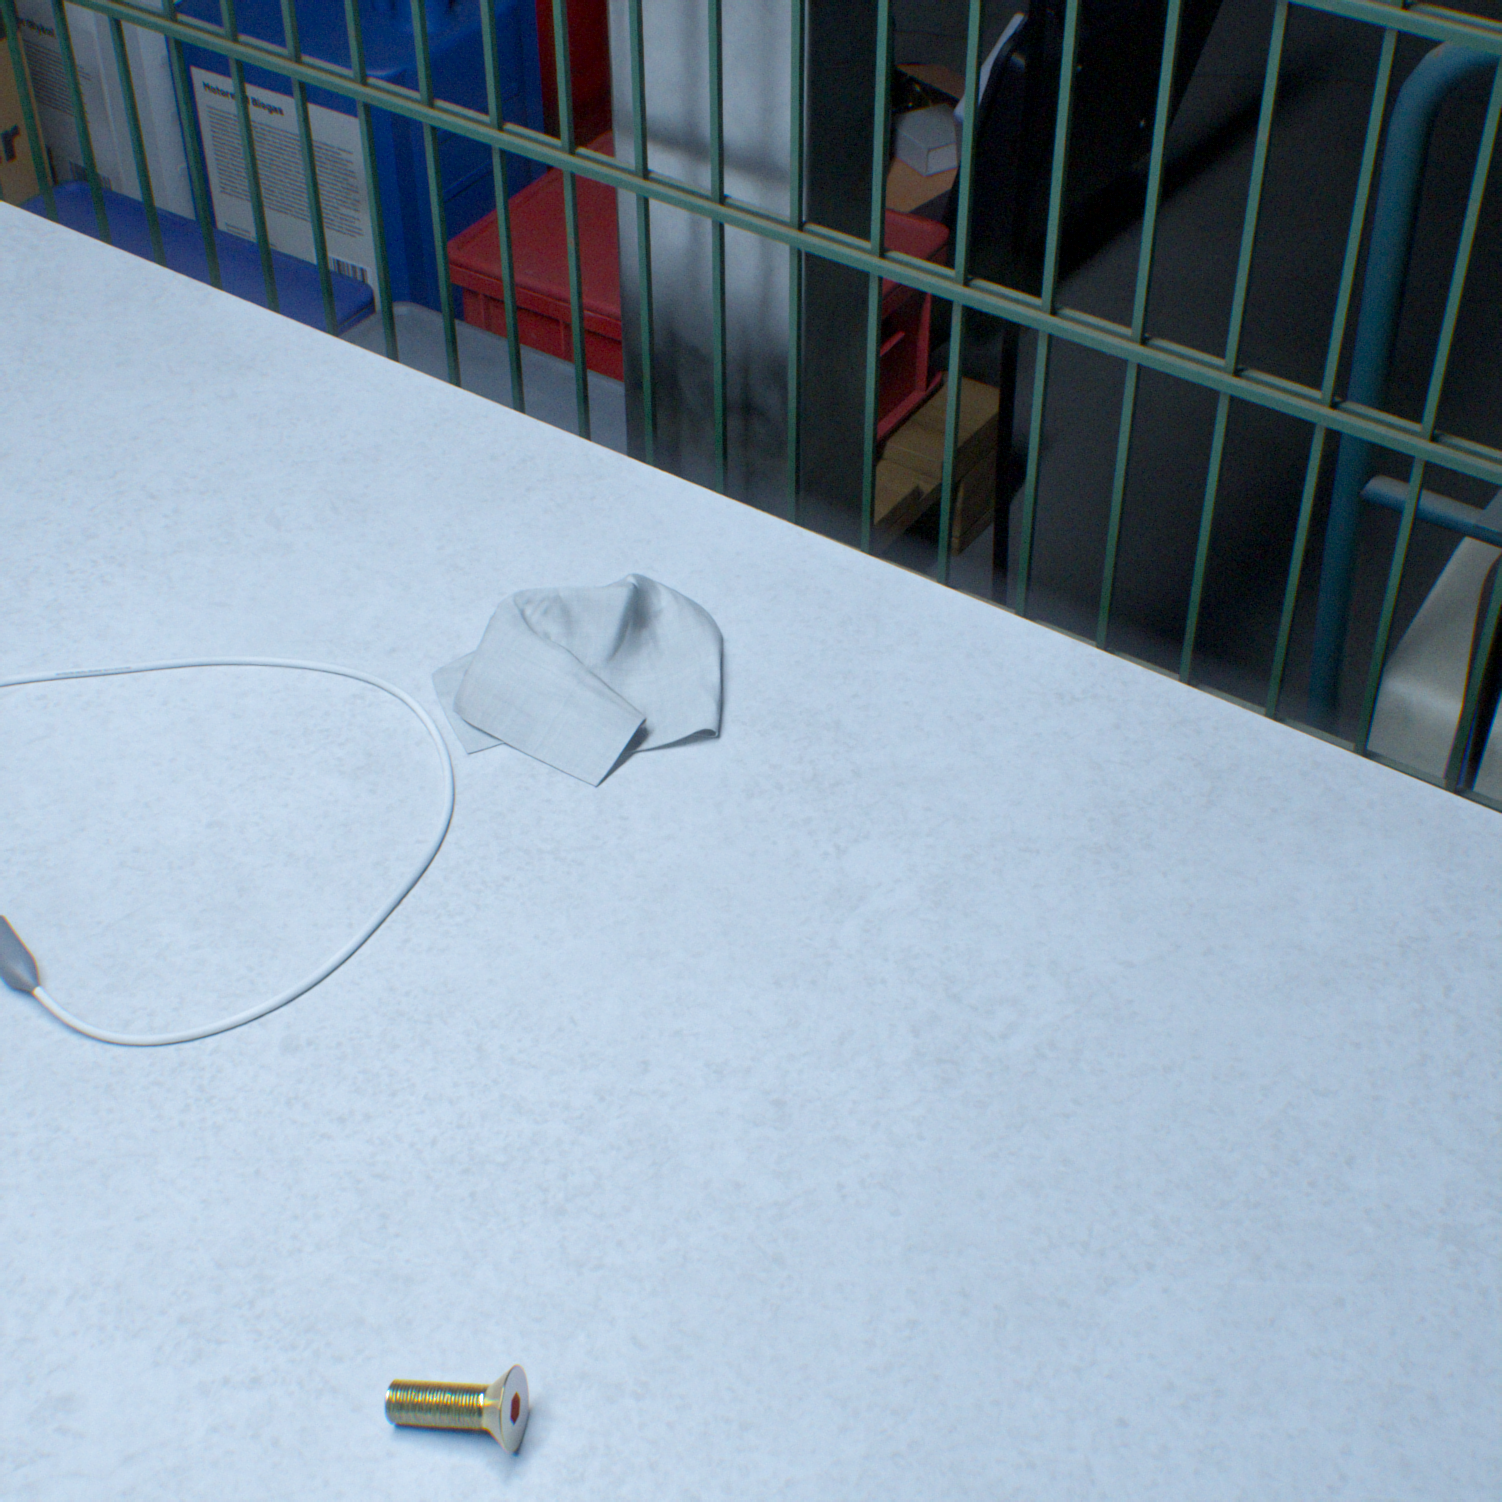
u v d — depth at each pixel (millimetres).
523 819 1155
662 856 1135
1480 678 1206
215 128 2490
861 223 1381
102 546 1316
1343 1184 991
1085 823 1151
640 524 1329
